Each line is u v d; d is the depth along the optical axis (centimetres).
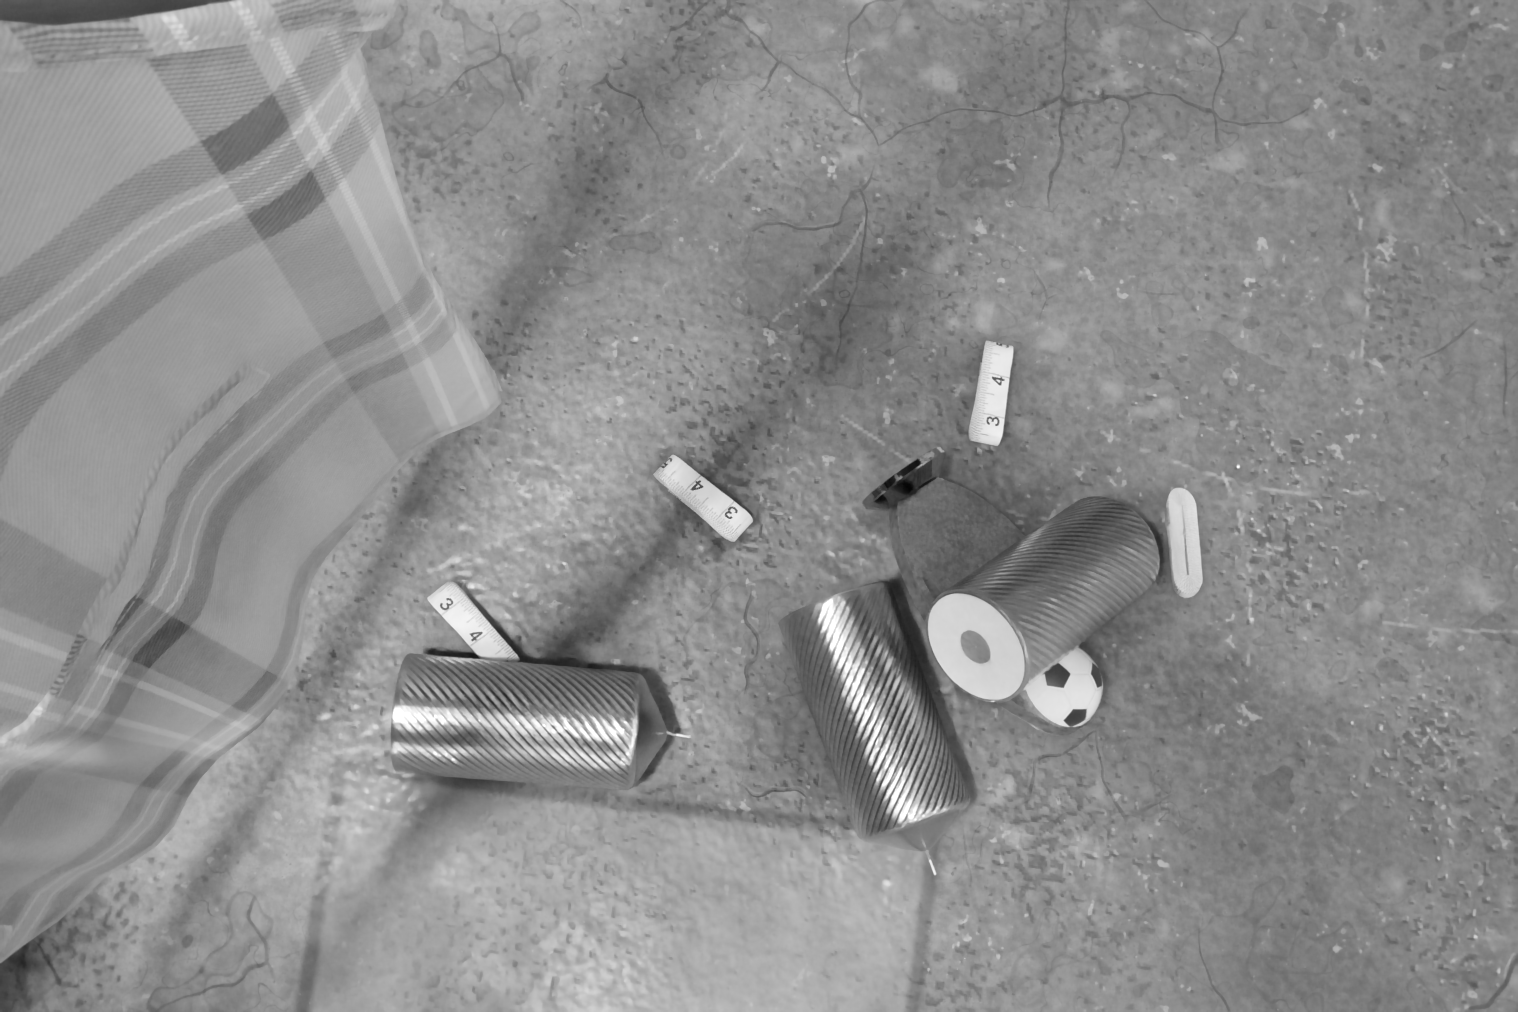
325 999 100.6
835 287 109.1
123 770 49.1
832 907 101.9
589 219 109.8
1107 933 101.8
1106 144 111.2
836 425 107.4
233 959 100.9
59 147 27.5
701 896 101.9
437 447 106.9
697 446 107.1
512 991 100.8
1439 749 104.1
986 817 103.0
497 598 105.1
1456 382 108.4
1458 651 105.2
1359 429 107.8
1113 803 103.2
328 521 52.0
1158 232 110.1
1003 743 103.8
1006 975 101.3
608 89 111.5
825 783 103.3
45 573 36.4
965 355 108.4
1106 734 104.0
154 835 55.2
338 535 53.6
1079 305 109.1
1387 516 106.7
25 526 34.9
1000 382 106.3
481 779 99.8
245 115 29.9
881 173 110.6
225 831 102.3
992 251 109.7
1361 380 108.4
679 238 109.6
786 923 101.7
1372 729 104.2
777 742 103.7
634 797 103.0
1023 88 111.9
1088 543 98.2
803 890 102.0
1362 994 101.3
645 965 101.1
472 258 109.2
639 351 108.2
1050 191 110.5
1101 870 102.5
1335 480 107.1
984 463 107.1
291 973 100.8
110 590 39.5
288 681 54.7
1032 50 112.4
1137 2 113.1
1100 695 100.6
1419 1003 101.2
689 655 104.6
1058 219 110.2
